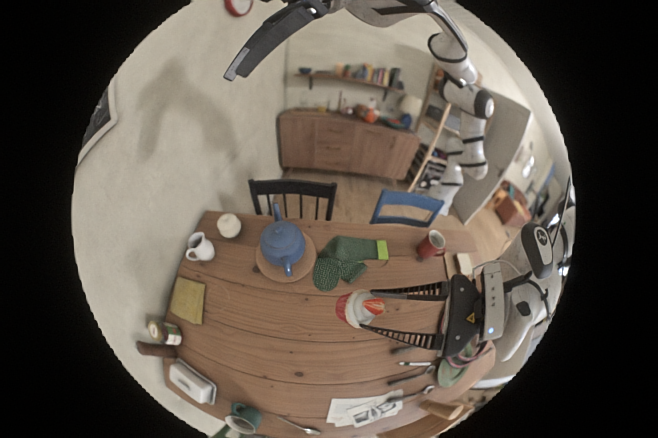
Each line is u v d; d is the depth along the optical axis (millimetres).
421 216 1704
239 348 271
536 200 1464
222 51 311
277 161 1707
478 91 170
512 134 611
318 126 1377
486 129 944
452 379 154
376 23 111
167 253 342
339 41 894
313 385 226
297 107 1502
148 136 199
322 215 1582
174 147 330
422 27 472
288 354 286
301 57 1066
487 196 1222
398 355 283
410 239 564
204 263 420
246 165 958
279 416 128
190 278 372
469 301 117
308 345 310
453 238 581
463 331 94
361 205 1725
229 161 736
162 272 303
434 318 351
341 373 256
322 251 499
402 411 121
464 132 369
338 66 1116
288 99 1484
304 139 1494
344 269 465
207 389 118
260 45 88
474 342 239
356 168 1752
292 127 1386
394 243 547
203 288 357
